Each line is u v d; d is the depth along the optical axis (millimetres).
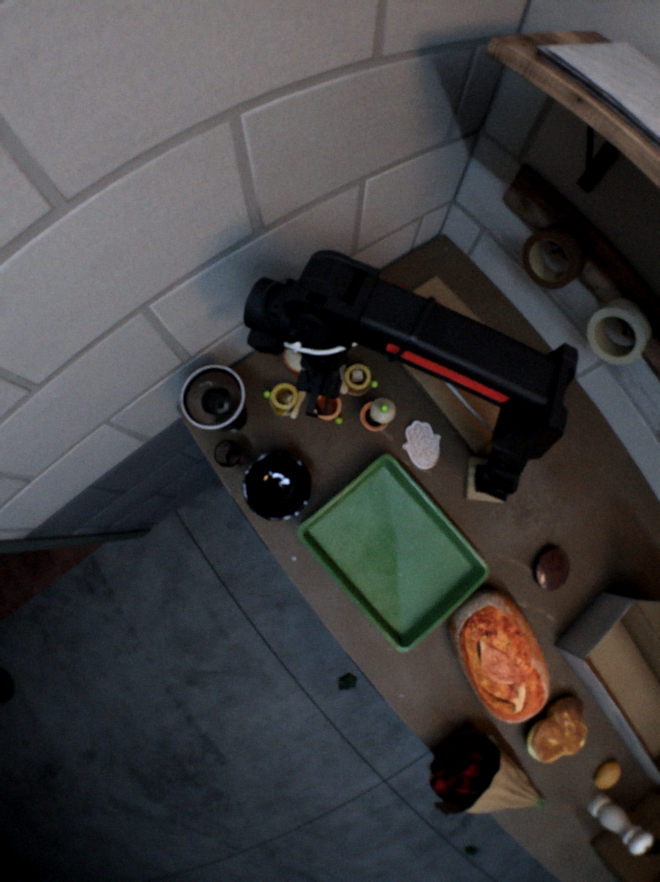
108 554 1539
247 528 1570
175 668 1419
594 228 512
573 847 485
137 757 1299
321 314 315
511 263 747
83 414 586
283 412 740
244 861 1151
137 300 465
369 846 1178
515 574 675
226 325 664
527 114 474
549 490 714
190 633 1459
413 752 1315
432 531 696
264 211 475
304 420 754
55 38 159
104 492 910
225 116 315
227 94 292
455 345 304
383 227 704
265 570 1527
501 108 505
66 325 411
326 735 1346
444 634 651
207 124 312
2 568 1510
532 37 255
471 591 629
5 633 1426
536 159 525
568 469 724
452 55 377
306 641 1454
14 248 284
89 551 1543
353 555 688
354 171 507
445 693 621
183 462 1131
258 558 1539
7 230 263
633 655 613
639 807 480
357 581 676
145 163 309
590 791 532
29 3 123
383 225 697
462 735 585
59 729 1314
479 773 476
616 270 512
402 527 699
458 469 728
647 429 650
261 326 399
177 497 1421
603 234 510
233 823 1217
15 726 1297
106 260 377
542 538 691
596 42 268
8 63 151
